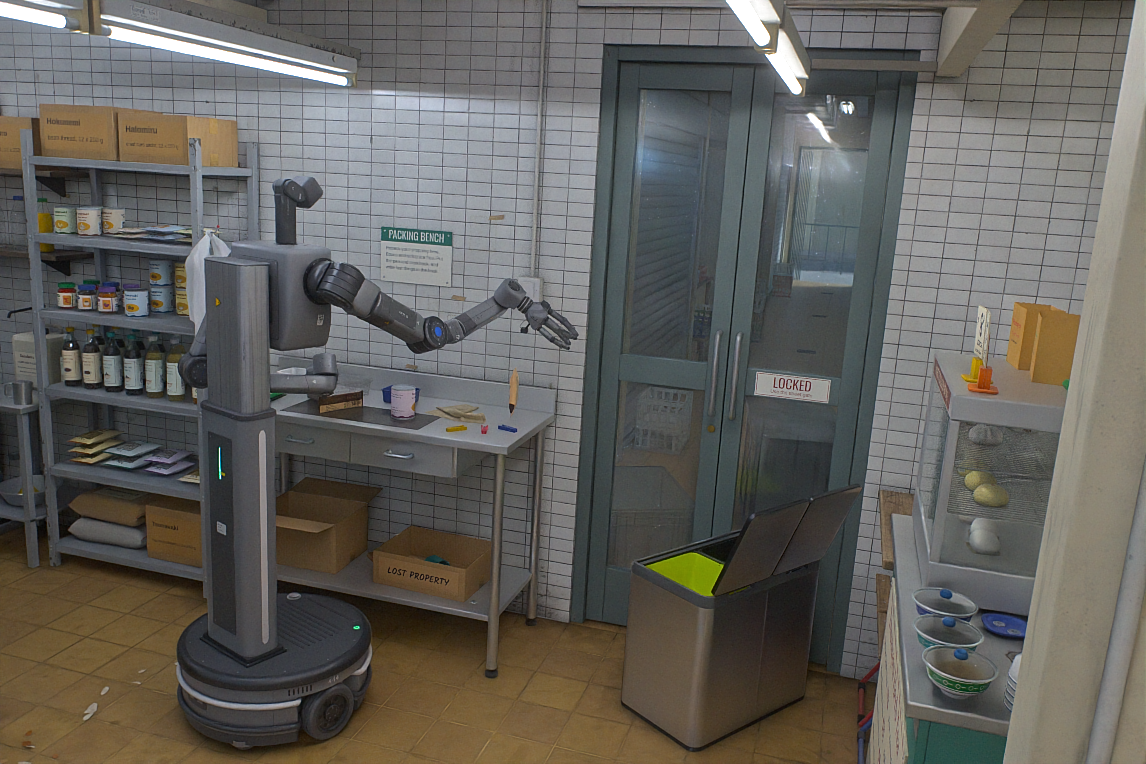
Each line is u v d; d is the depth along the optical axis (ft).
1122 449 2.164
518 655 11.367
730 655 9.669
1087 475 2.196
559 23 10.799
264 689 8.956
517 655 11.366
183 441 13.499
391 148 11.698
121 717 9.669
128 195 12.964
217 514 9.119
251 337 8.610
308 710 9.265
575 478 11.833
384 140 11.705
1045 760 2.351
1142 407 2.135
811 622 10.543
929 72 9.600
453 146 11.457
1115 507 2.192
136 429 13.704
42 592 12.259
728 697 9.799
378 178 11.827
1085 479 2.199
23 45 12.992
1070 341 6.791
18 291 13.848
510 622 12.185
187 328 11.639
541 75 10.922
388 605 12.458
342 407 11.213
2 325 14.061
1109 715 2.232
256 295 8.572
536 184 11.191
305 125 11.980
